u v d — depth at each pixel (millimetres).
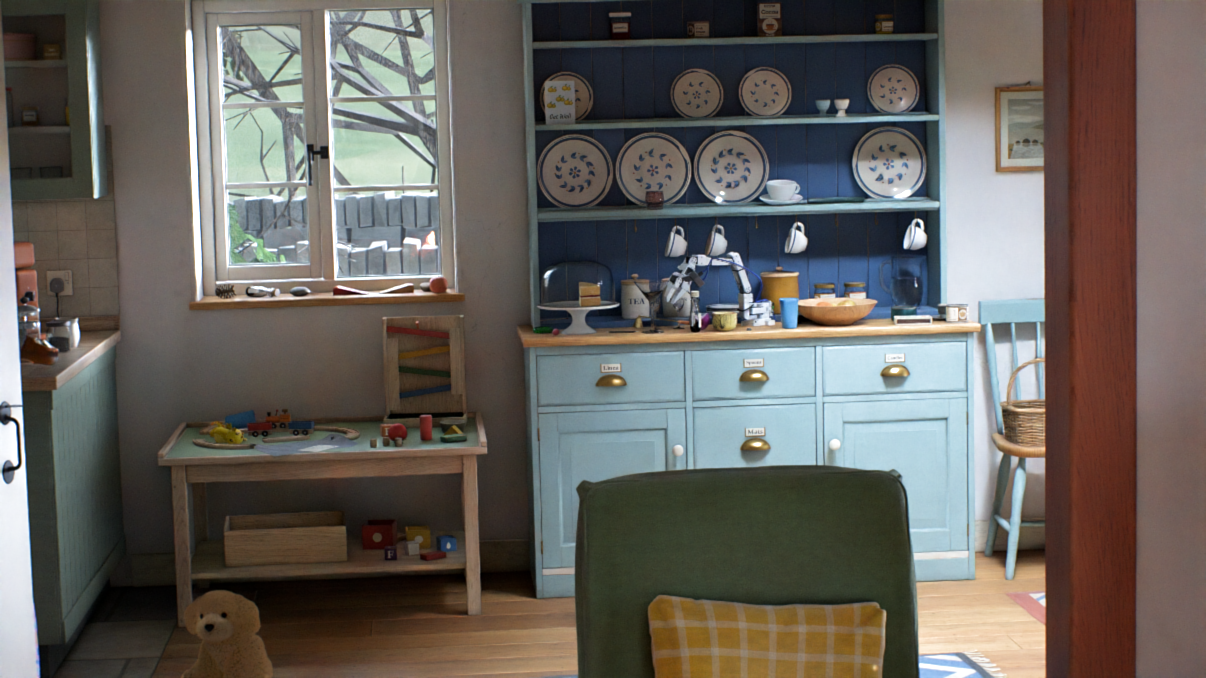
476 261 7730
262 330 7696
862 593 3710
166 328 7668
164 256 7642
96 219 7598
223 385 7705
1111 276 3489
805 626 3585
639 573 3688
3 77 4985
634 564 3690
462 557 7285
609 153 7715
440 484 7803
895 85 7757
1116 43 3451
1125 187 3476
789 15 7715
